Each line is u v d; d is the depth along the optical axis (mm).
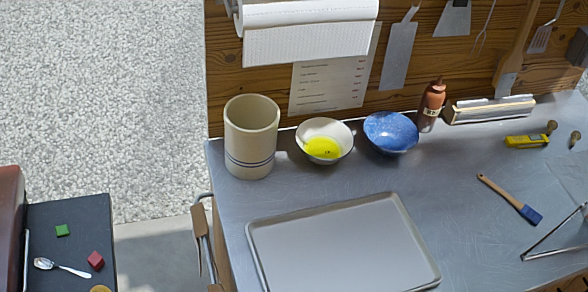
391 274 1058
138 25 3168
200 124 2584
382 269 1065
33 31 3038
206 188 2296
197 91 2767
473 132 1411
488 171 1307
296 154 1280
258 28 928
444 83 1400
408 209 1191
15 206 994
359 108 1370
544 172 1327
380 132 1356
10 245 922
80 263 1019
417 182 1255
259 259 1052
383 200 1201
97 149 2388
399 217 1170
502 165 1329
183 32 3148
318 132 1312
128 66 2867
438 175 1279
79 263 1019
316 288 1018
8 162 2266
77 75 2760
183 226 2136
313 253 1078
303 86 1248
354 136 1348
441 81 1278
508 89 1400
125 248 2022
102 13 3234
